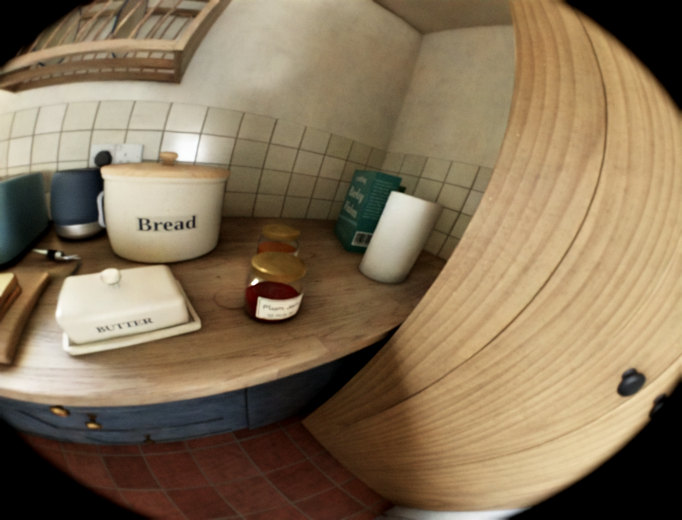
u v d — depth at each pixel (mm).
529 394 126
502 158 168
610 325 81
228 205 659
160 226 297
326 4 300
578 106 80
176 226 315
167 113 398
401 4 305
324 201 852
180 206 304
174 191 285
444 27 405
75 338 116
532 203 153
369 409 327
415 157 757
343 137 723
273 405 413
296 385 374
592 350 89
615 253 88
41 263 198
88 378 98
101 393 91
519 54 93
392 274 441
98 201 305
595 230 104
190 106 419
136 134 386
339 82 577
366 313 333
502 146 165
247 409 359
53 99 159
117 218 266
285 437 563
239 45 349
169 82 343
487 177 557
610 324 81
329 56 489
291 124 602
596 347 86
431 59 566
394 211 402
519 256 167
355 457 352
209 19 175
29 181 179
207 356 189
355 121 711
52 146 245
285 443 530
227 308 276
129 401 108
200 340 208
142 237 290
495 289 187
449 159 657
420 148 740
